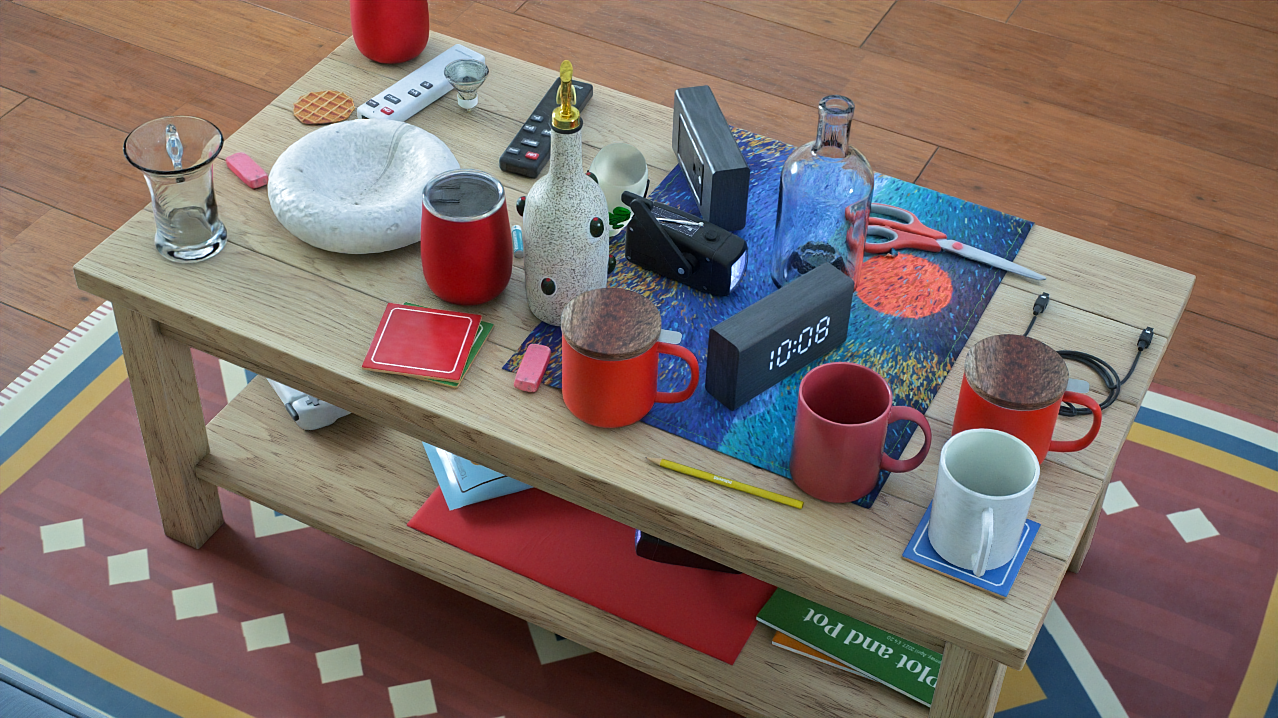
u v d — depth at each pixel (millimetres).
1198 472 2175
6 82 2722
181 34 2836
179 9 2889
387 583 2011
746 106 2736
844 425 1495
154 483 1995
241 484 1953
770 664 1793
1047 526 1552
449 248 1682
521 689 1909
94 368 2249
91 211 2498
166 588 1997
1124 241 2517
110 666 1911
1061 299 1778
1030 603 1487
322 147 1850
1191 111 2760
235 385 2241
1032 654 1965
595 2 2944
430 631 1963
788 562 1525
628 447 1607
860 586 1500
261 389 2064
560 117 1585
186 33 2838
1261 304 2425
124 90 2716
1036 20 2943
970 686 1542
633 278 1779
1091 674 1947
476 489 1929
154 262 1778
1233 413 2251
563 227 1633
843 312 1678
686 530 1565
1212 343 2363
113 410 2198
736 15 2927
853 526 1545
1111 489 2154
